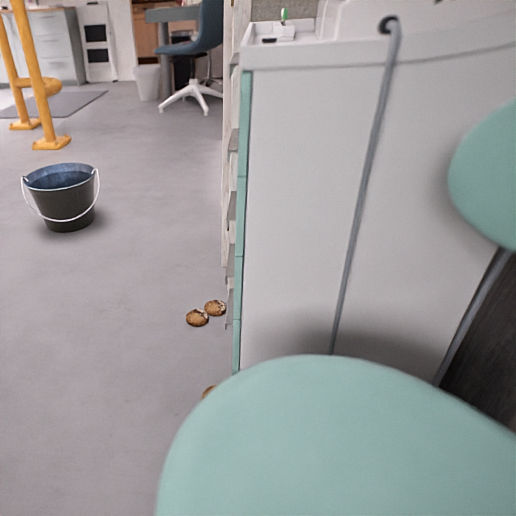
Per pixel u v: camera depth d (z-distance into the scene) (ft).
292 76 1.642
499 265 1.881
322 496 1.063
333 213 1.936
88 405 3.336
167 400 3.328
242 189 1.960
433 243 1.923
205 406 1.354
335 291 2.182
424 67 1.544
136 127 10.559
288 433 1.217
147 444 3.011
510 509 1.071
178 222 5.954
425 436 1.192
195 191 6.866
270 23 2.769
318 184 1.871
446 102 1.595
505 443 1.191
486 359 2.532
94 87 15.946
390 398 1.300
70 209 5.639
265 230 2.057
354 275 2.104
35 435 3.132
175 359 3.697
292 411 1.280
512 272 2.341
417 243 1.938
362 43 1.524
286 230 2.034
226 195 4.358
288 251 2.100
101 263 5.141
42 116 9.187
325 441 1.188
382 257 2.015
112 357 3.767
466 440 1.188
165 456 2.924
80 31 16.148
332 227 1.977
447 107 1.603
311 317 2.313
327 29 1.818
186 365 3.629
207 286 4.592
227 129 3.964
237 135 2.593
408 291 2.095
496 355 2.451
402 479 1.095
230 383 1.424
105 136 10.028
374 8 1.554
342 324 2.298
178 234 5.650
